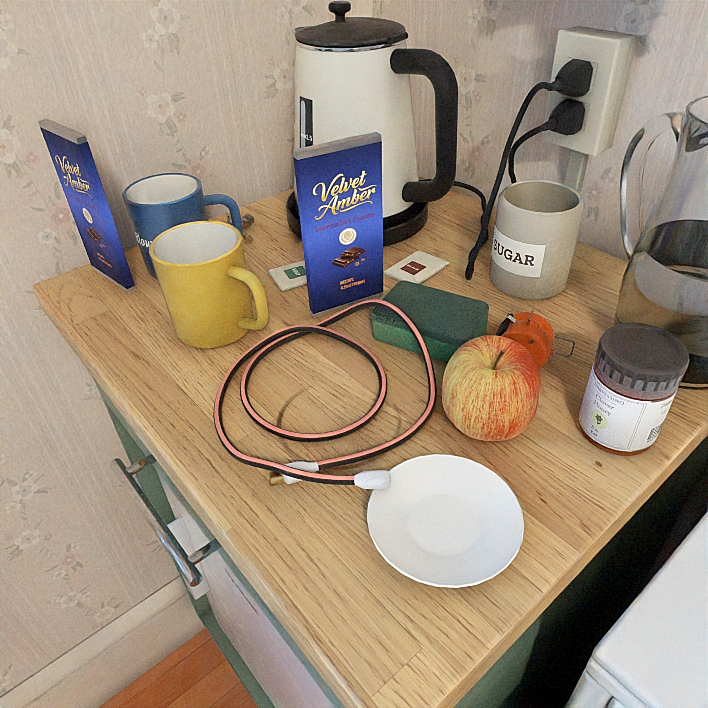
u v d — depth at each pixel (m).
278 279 0.640
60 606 0.962
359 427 0.468
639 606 0.384
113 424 0.862
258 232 0.735
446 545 0.385
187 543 0.843
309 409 0.492
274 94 0.781
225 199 0.629
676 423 0.466
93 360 0.551
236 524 0.408
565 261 0.580
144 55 0.653
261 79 0.759
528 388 0.420
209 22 0.682
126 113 0.670
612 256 0.664
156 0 0.635
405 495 0.412
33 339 0.723
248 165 0.806
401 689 0.322
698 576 0.398
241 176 0.807
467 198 0.790
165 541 0.507
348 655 0.337
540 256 0.566
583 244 0.687
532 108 0.694
